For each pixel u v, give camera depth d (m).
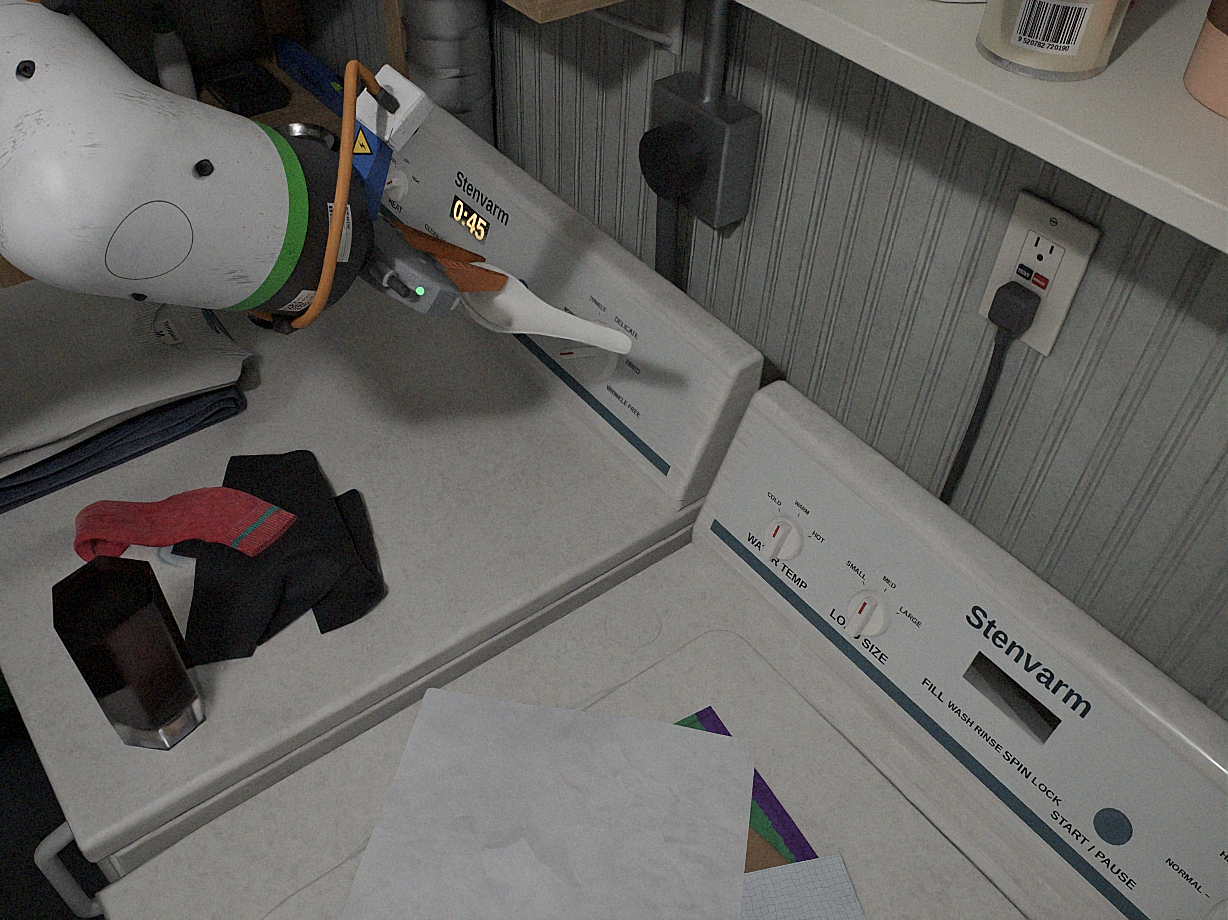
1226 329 0.721
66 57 0.482
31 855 1.729
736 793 0.837
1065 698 0.768
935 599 0.835
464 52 1.261
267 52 1.762
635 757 0.855
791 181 0.998
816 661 0.939
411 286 0.658
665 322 1.022
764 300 1.102
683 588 0.993
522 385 1.185
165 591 0.967
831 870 0.795
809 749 0.873
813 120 0.944
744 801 0.832
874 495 0.866
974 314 0.889
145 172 0.474
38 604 0.951
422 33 1.239
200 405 1.108
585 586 1.031
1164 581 0.847
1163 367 0.770
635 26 1.001
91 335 1.135
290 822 0.818
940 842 0.821
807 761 0.865
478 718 0.887
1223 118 0.517
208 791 0.850
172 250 0.502
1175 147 0.494
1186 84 0.533
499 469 1.092
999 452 0.930
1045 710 0.781
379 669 0.918
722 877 0.787
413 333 1.242
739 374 0.974
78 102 0.464
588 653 0.938
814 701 0.912
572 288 1.109
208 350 1.134
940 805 0.849
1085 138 0.497
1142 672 0.747
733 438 0.969
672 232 1.078
